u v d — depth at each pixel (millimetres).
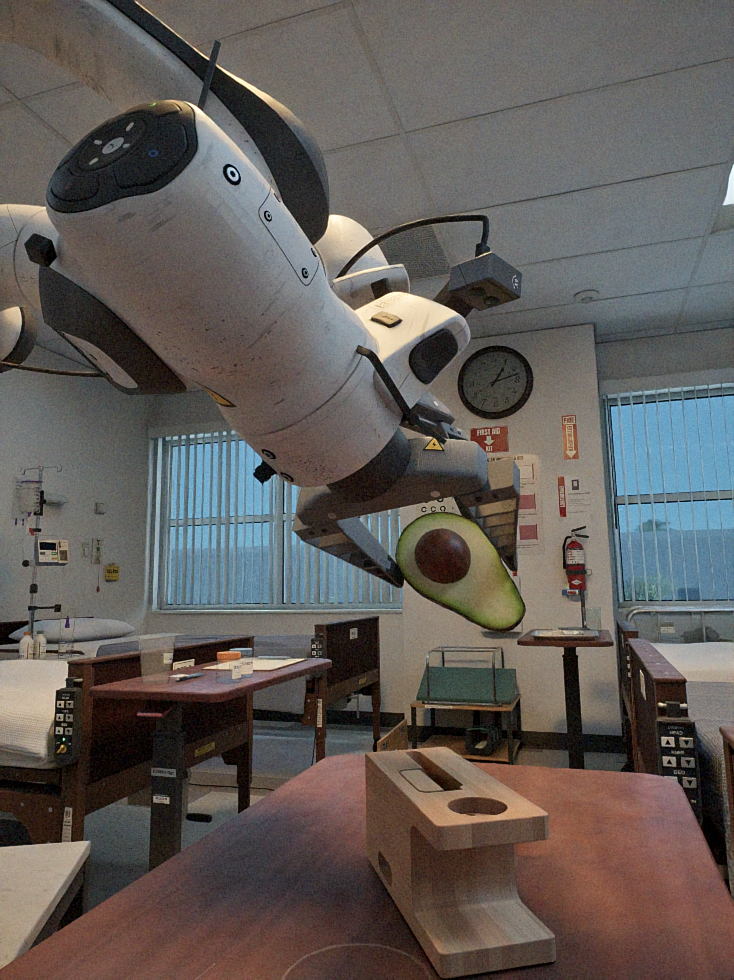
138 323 288
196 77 358
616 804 592
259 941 370
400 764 459
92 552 4987
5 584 4239
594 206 3025
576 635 2682
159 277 262
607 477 4591
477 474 382
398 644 4881
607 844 501
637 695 1860
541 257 3488
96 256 263
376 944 366
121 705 1842
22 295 705
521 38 2089
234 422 332
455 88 2294
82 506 4931
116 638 4368
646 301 4051
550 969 339
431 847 384
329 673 3330
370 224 3147
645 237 3302
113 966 348
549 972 337
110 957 357
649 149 2634
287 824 554
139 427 5626
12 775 1749
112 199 247
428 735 4326
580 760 3189
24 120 2419
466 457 388
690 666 2586
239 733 2427
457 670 4125
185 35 2059
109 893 2224
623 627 2873
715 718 1420
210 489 5497
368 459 346
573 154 2657
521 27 2048
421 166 2719
